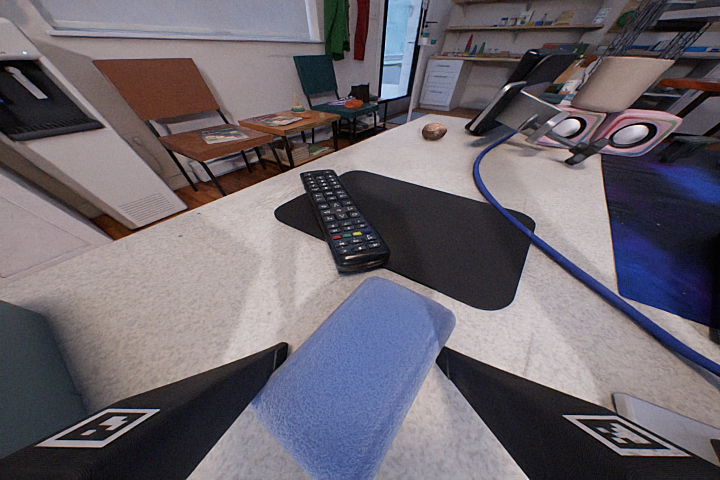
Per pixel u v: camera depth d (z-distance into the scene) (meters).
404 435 0.109
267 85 1.676
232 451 0.104
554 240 0.222
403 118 3.171
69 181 0.922
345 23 1.722
